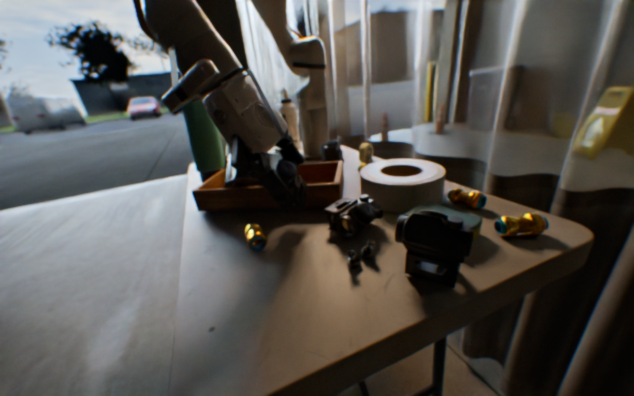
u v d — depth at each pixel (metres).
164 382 0.993
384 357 0.254
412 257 0.304
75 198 3.260
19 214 2.943
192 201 0.631
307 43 0.716
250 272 0.358
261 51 3.214
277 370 0.229
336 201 0.497
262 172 0.368
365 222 0.388
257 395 0.212
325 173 0.625
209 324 0.284
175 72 0.309
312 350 0.243
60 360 1.141
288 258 0.378
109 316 1.342
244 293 0.322
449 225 0.275
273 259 0.380
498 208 0.438
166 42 0.319
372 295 0.296
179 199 2.804
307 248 0.396
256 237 0.390
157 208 2.638
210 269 0.375
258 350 0.249
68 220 2.614
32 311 1.450
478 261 0.326
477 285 0.291
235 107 0.338
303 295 0.308
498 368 0.903
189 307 0.311
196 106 0.620
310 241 0.412
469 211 0.440
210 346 0.259
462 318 0.285
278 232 0.449
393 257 0.353
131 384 1.002
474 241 0.364
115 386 1.004
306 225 0.460
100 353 1.146
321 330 0.261
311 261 0.365
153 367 1.054
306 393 0.228
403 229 0.299
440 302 0.276
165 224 2.271
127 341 1.186
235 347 0.255
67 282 1.656
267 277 0.345
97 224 2.440
